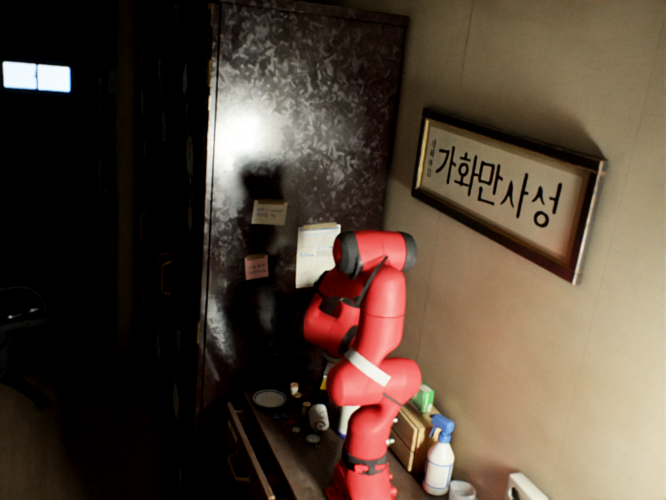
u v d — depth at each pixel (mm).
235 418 2087
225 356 2196
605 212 1358
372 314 1586
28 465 2982
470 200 1771
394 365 1670
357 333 1634
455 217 1825
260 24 1894
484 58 1721
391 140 2180
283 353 2281
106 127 6638
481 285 1759
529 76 1562
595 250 1386
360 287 1783
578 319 1436
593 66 1378
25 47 6295
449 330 1908
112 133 3951
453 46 1852
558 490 1508
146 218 3252
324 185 2137
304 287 2230
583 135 1409
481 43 1732
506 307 1664
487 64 1710
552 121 1495
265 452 2060
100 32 6505
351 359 1618
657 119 1236
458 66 1831
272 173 2054
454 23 1844
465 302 1830
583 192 1393
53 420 3324
